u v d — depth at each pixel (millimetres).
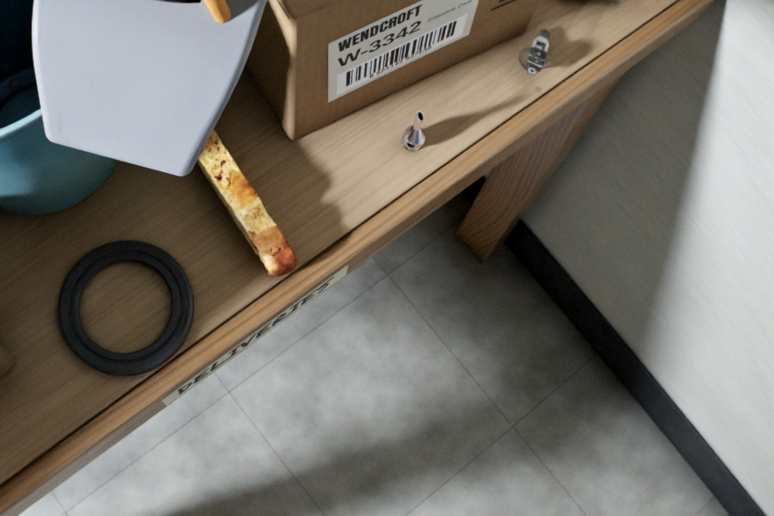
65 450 491
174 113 306
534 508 1234
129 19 286
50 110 307
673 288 1035
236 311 532
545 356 1313
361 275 1322
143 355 509
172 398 532
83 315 519
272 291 539
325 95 537
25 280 522
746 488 1174
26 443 489
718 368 1053
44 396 500
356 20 470
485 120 596
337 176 569
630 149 938
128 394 507
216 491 1191
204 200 553
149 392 509
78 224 538
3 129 376
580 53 625
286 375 1259
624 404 1302
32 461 487
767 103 716
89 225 539
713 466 1210
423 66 580
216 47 293
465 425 1264
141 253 531
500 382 1292
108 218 542
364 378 1271
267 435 1226
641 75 843
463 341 1306
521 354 1310
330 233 556
